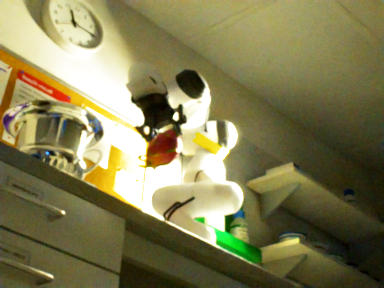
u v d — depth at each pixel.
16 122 1.559
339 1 2.674
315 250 2.519
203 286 1.454
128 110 2.475
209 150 2.191
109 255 1.249
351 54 2.931
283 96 3.216
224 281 1.511
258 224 2.742
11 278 1.077
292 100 3.238
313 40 2.874
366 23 2.766
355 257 3.140
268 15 2.768
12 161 1.178
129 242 1.352
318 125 3.396
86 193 1.271
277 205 2.749
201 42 2.936
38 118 1.510
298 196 2.841
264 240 2.723
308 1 2.686
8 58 2.139
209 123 2.223
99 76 2.441
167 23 2.851
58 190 1.229
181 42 2.940
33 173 1.200
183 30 2.880
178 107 1.695
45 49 2.298
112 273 1.235
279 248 2.516
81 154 1.459
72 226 1.215
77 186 1.262
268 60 3.004
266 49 2.944
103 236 1.259
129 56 2.624
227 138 2.187
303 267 2.648
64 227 1.201
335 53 2.933
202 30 2.871
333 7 2.697
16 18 2.263
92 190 1.286
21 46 2.221
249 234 2.667
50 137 1.476
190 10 2.776
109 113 2.374
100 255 1.233
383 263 3.382
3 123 1.580
